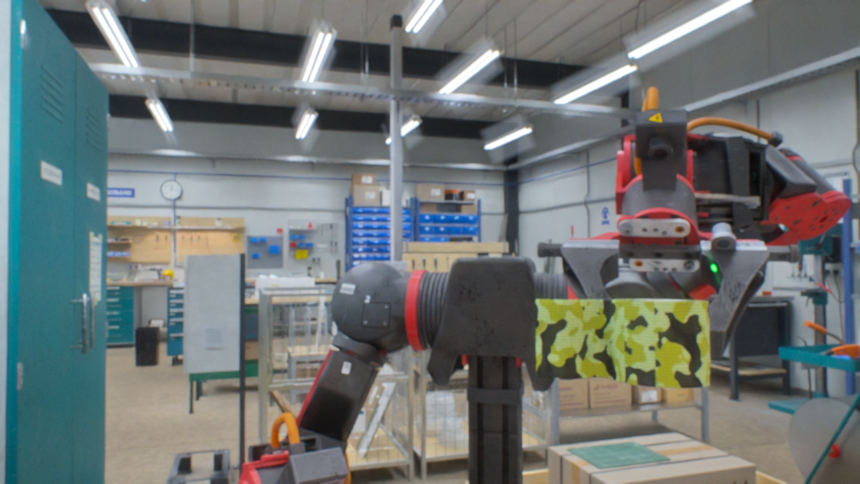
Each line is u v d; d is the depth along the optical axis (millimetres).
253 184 9278
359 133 9805
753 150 550
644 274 703
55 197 1541
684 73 6594
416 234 9596
